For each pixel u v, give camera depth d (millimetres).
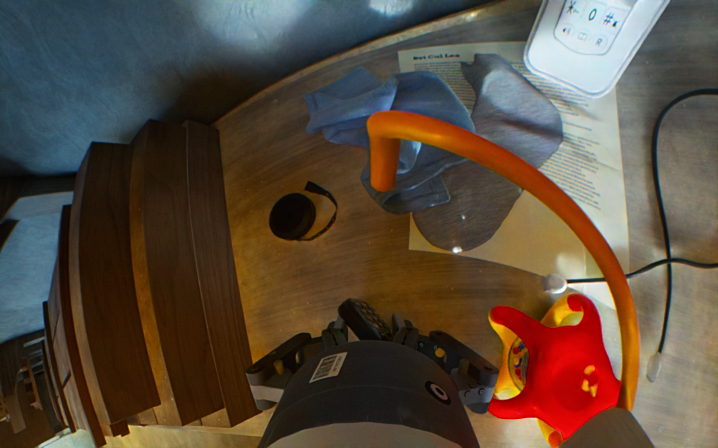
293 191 179
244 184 194
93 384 188
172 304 200
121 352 192
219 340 256
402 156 102
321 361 73
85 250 129
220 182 197
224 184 203
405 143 92
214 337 250
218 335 254
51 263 341
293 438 51
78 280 137
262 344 286
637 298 57
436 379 63
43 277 373
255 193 196
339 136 119
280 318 258
